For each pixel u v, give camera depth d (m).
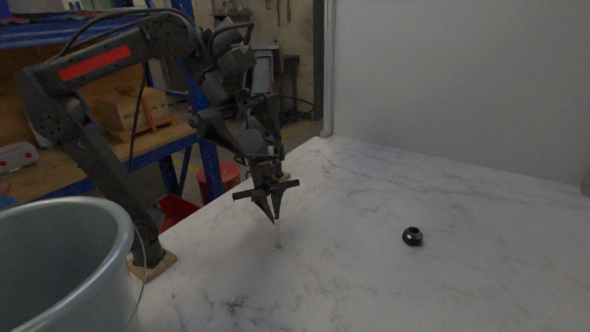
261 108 0.551
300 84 4.118
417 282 0.646
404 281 0.649
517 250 0.711
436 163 1.098
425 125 1.125
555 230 0.764
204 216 0.887
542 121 0.918
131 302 0.452
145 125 1.566
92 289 0.336
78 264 0.537
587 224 0.777
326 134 1.342
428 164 1.094
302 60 3.952
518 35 0.872
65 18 1.086
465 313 0.578
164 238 0.814
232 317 0.594
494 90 0.957
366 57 1.153
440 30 0.978
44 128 0.517
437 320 0.568
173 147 1.545
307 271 0.687
